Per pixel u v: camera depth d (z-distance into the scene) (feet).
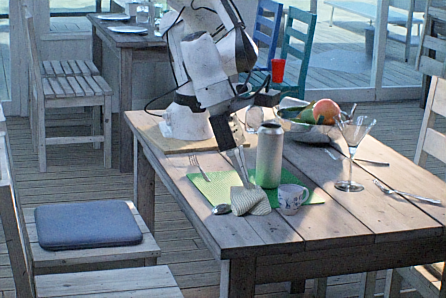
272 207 6.353
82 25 32.312
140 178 9.126
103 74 18.483
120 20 16.460
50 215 8.326
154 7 15.547
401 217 6.254
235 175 7.064
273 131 6.578
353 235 5.873
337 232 5.917
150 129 8.294
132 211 8.796
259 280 5.946
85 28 31.534
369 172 7.321
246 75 16.173
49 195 13.350
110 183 14.056
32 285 7.007
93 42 17.272
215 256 6.346
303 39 15.492
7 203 5.435
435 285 7.237
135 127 8.513
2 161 5.899
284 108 8.486
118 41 13.834
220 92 6.113
